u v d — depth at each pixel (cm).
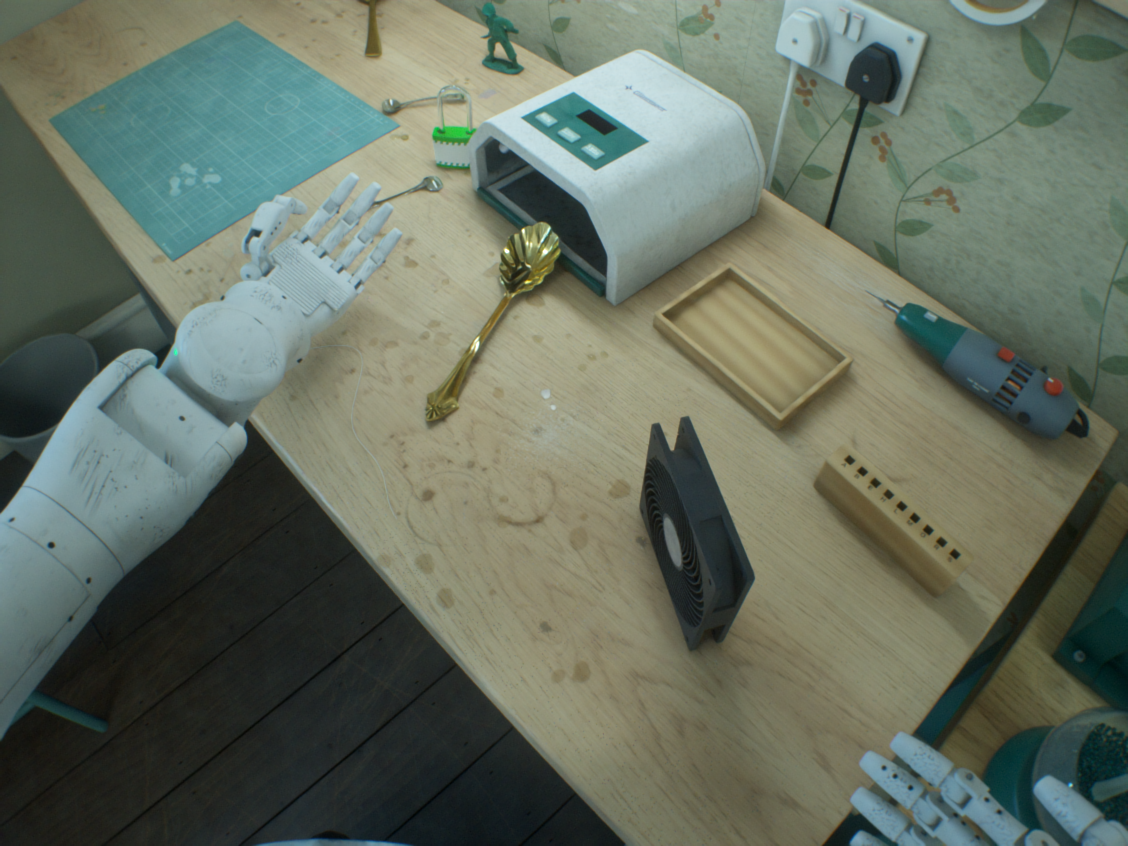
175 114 92.2
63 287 148.1
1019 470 63.6
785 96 76.6
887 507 57.4
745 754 51.5
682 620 55.6
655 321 71.3
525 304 73.8
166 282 76.1
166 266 77.3
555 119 71.8
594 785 50.6
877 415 66.8
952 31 61.4
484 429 66.1
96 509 42.0
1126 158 56.1
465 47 98.9
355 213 69.1
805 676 54.5
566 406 67.4
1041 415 62.4
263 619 139.2
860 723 52.5
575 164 68.2
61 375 149.3
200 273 76.7
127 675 132.6
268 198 82.5
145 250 78.8
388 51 98.8
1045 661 59.3
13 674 36.5
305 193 83.0
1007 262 71.0
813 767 50.9
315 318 63.0
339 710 130.3
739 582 47.6
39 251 139.5
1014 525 60.7
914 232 77.5
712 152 71.6
